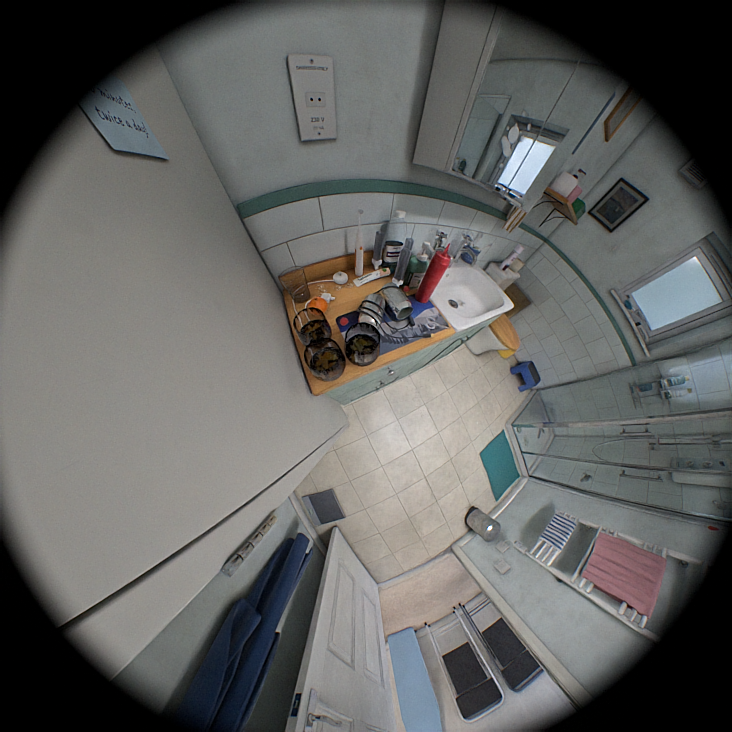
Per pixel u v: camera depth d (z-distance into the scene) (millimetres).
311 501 881
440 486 964
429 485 969
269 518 66
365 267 479
